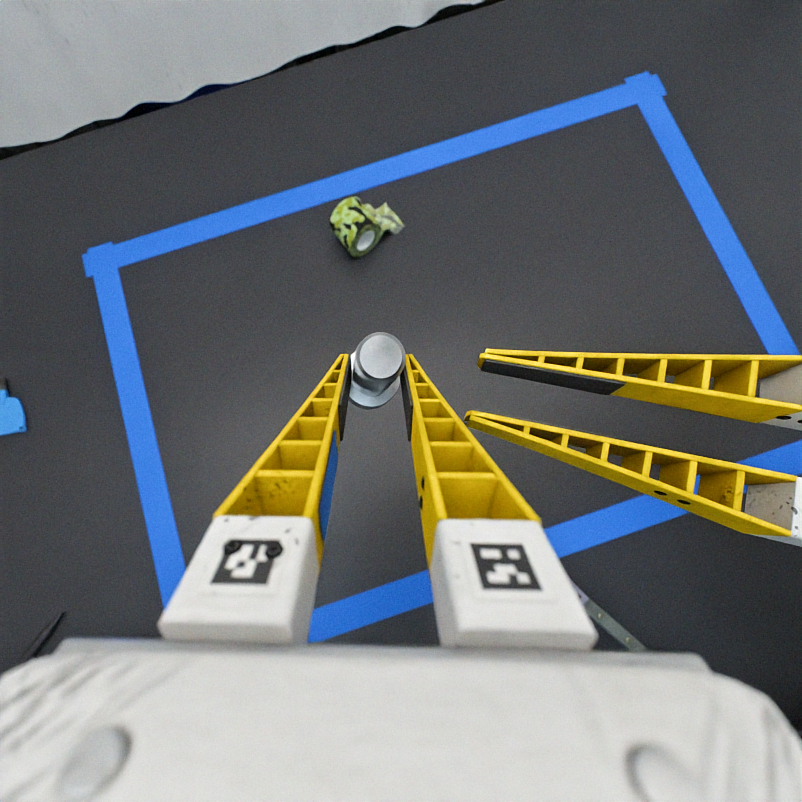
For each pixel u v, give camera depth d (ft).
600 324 1.670
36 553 1.614
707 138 1.786
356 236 1.605
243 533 0.221
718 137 1.784
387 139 1.851
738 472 0.399
